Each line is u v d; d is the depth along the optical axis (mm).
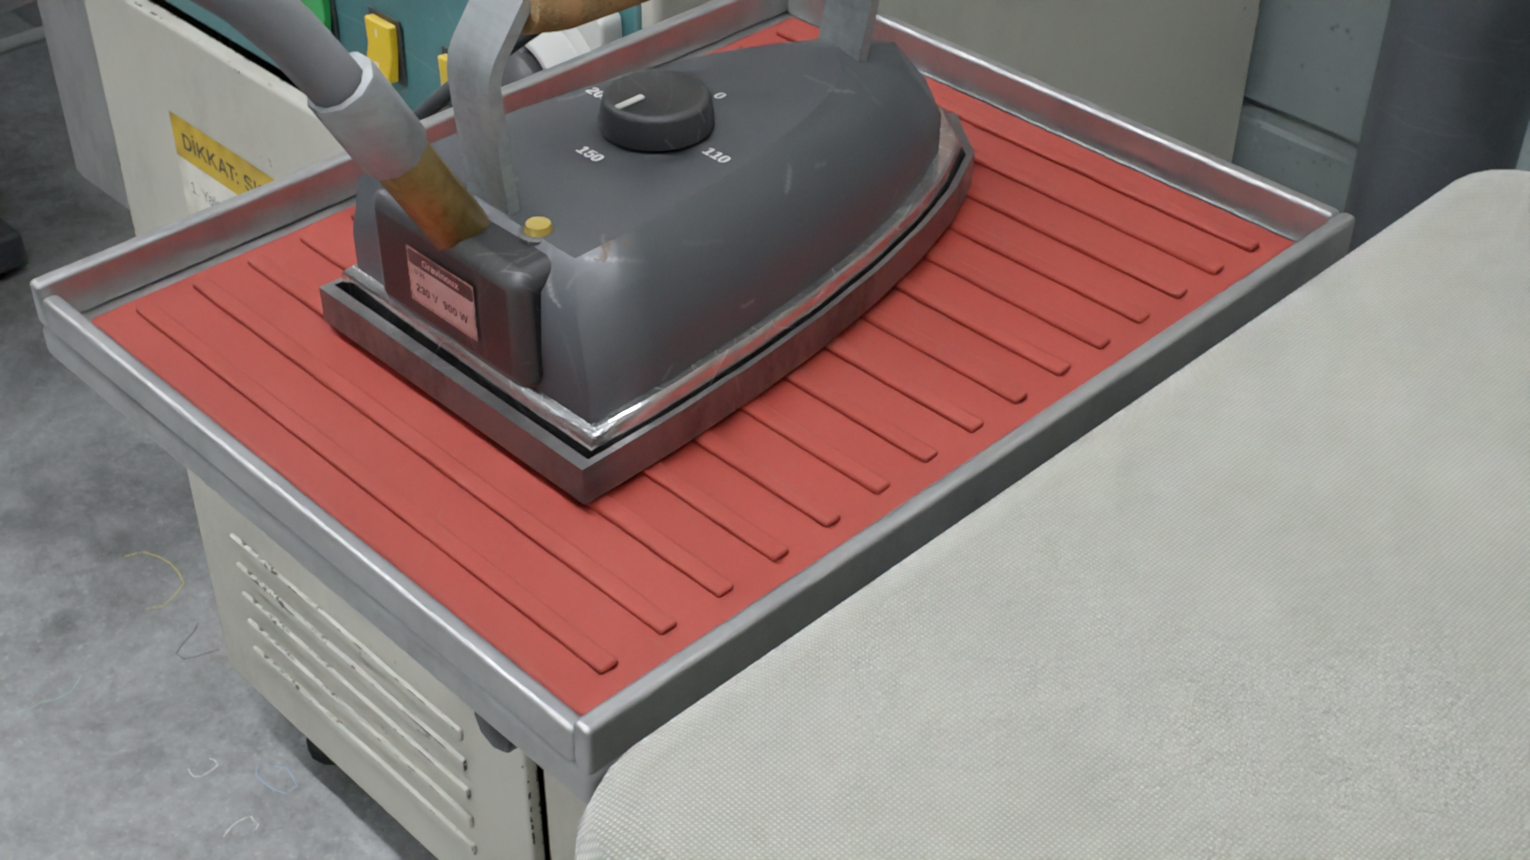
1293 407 525
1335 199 1229
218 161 1140
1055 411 542
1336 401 527
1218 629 455
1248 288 594
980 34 972
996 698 436
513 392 535
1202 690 439
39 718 1628
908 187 612
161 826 1537
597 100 578
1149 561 474
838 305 578
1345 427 518
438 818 1328
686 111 550
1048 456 547
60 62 1361
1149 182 668
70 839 1525
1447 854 402
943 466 541
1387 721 432
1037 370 579
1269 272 601
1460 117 711
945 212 628
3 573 1772
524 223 522
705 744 424
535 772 1207
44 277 591
